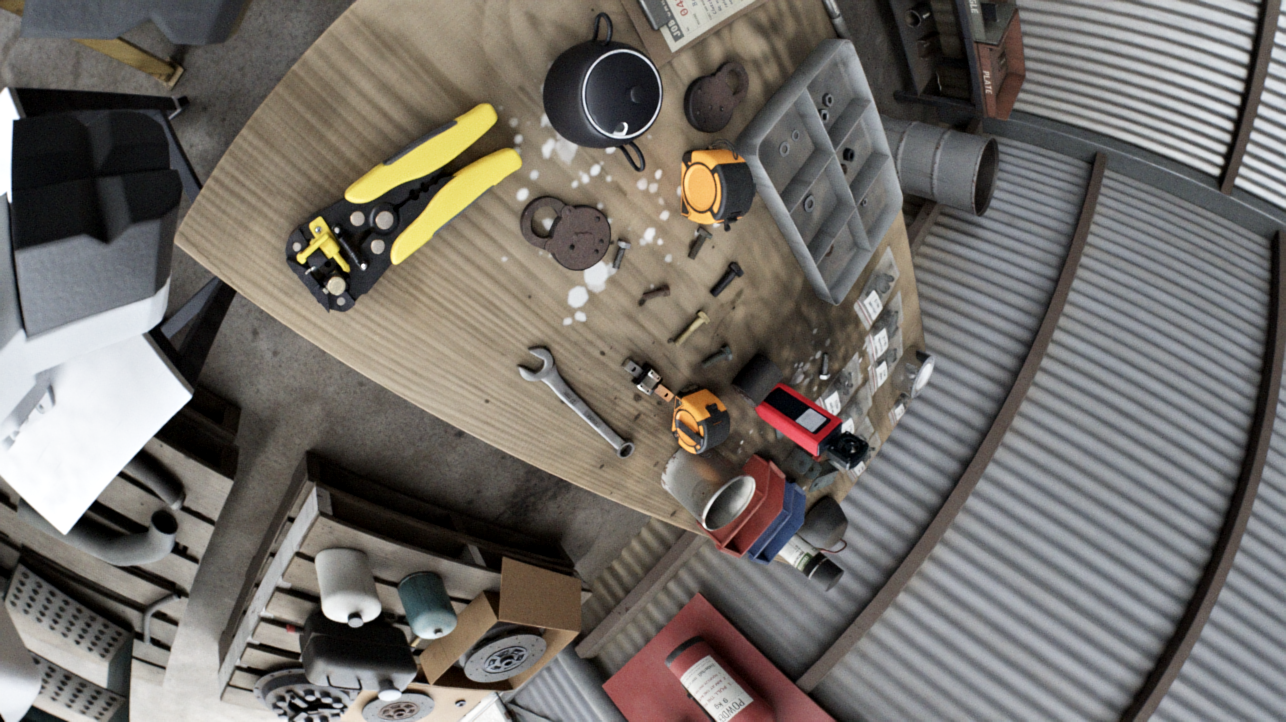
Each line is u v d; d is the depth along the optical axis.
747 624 1.729
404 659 1.040
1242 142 0.824
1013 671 1.052
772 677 1.439
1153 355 1.251
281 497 1.108
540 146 0.400
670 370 0.614
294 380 1.045
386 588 1.130
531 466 1.667
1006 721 0.951
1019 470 1.452
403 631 1.156
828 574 0.909
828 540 1.082
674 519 0.770
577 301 0.490
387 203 0.323
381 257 0.338
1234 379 0.921
